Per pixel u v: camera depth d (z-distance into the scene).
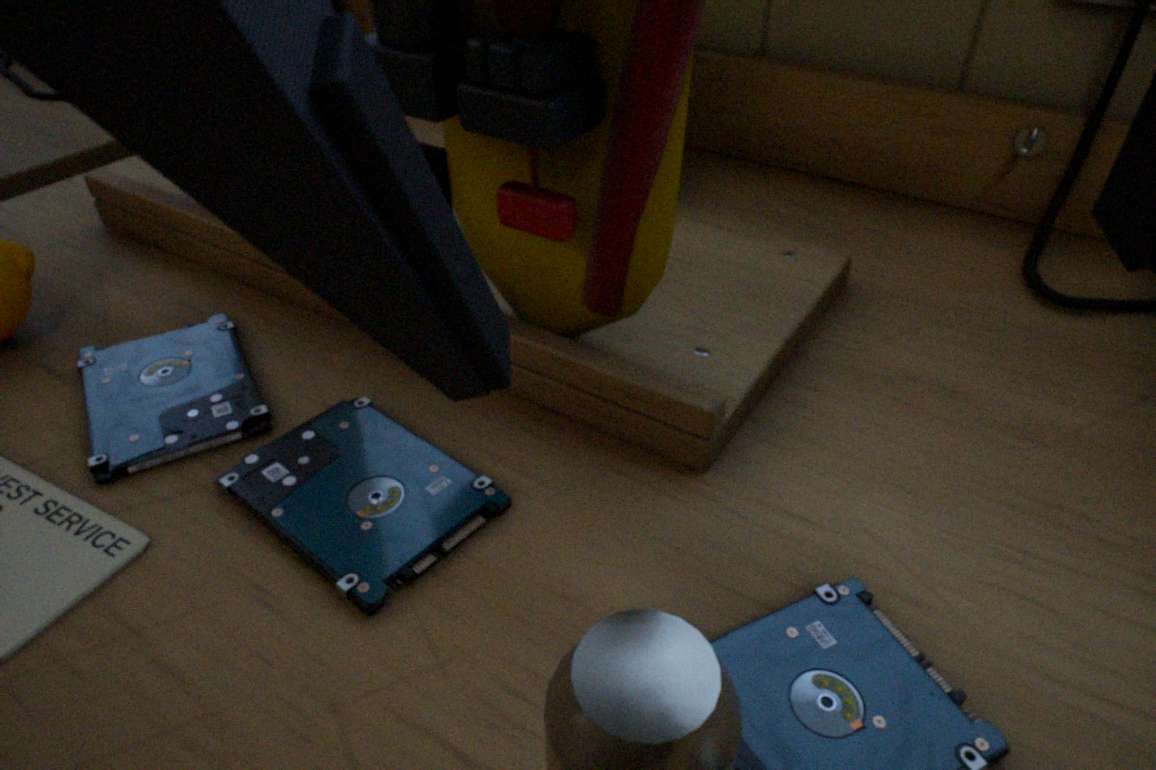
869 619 0.261
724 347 0.365
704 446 0.315
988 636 0.264
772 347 0.365
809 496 0.315
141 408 0.346
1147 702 0.246
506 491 0.316
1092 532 0.301
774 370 0.366
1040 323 0.415
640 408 0.323
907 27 0.502
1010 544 0.296
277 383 0.371
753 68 0.549
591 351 0.334
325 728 0.237
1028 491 0.318
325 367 0.381
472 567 0.286
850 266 0.462
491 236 0.363
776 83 0.546
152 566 0.285
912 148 0.520
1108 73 0.459
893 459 0.332
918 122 0.510
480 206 0.357
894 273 0.456
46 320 0.413
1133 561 0.290
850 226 0.503
